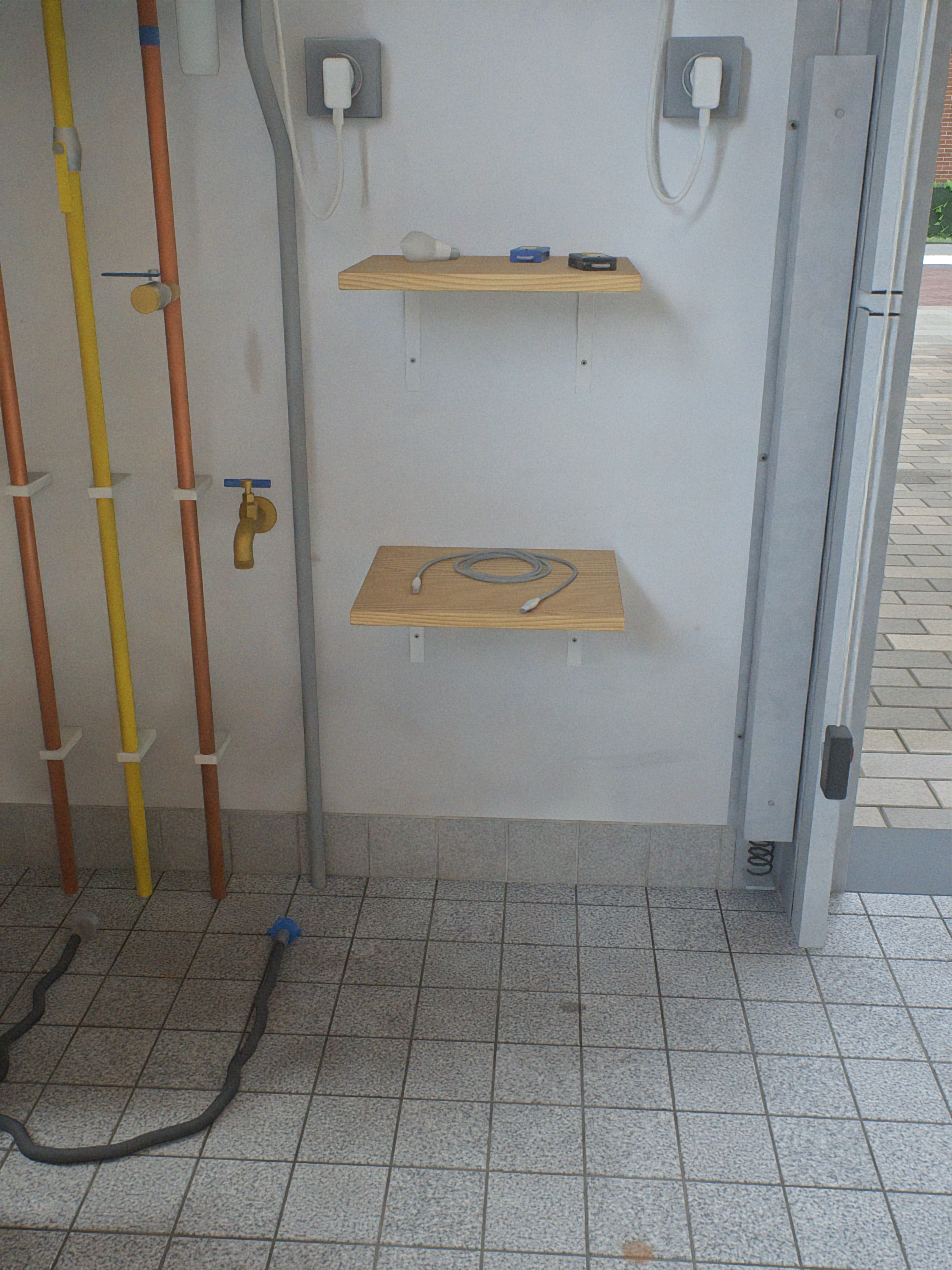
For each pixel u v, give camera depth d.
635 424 1.636
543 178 1.537
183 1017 1.583
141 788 1.788
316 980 1.655
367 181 1.551
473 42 1.490
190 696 1.812
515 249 1.470
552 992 1.634
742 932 1.761
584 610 1.467
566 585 1.548
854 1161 1.361
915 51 1.336
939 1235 1.269
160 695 1.814
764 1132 1.400
